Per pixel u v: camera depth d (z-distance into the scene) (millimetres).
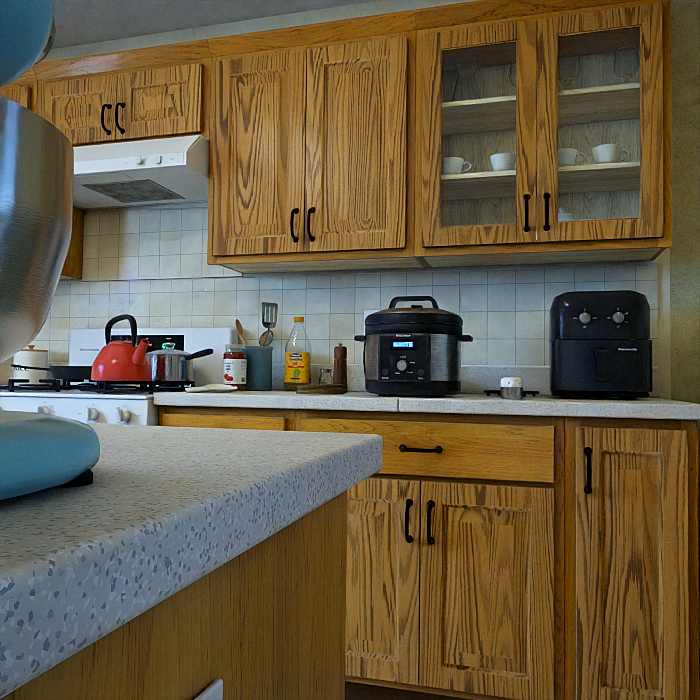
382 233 2163
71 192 374
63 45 2922
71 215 377
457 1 2457
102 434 639
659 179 1938
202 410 2012
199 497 320
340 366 2324
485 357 2368
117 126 2420
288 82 2285
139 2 2575
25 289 335
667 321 2216
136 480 368
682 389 2195
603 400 1840
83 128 2501
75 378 2460
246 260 2315
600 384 1868
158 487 346
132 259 2786
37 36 392
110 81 2476
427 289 2435
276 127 2283
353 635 1835
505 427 1744
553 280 2314
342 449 544
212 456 479
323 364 2532
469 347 2385
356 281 2511
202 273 2692
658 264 2231
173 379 2402
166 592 278
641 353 1842
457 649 1756
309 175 2241
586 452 1665
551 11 2064
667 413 1625
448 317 1907
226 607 400
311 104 2249
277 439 611
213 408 2002
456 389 1937
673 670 1611
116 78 2469
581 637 1672
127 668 302
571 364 1892
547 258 2223
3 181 308
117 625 246
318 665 572
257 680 445
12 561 208
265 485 382
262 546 453
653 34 1959
